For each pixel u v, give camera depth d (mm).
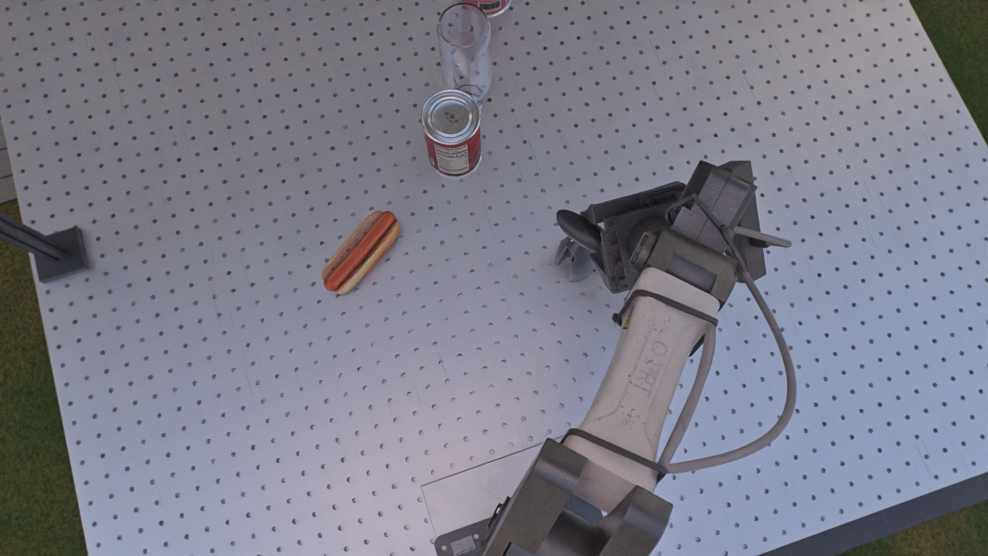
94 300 984
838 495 925
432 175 1027
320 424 945
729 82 1061
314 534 913
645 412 516
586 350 968
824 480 929
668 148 1037
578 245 887
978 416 948
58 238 992
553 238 1005
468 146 943
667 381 537
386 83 1061
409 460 946
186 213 1013
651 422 515
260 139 1039
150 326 975
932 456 936
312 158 1033
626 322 597
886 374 961
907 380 959
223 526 915
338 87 1059
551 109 1051
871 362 965
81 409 949
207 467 932
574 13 1088
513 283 990
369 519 917
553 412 949
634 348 548
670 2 1093
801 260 998
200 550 908
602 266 837
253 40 1077
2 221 870
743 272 662
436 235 1006
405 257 998
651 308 573
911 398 954
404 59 1070
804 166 1031
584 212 843
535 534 496
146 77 1062
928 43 1076
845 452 937
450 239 1004
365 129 1043
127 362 964
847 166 1036
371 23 1084
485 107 1052
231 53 1072
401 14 1088
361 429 943
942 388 957
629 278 792
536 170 1029
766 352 968
